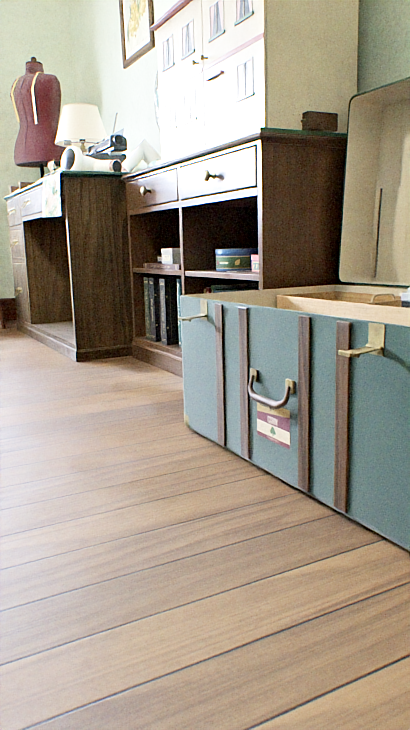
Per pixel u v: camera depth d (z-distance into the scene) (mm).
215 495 1128
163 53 2041
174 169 2019
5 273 4033
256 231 2159
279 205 1618
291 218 1643
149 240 2488
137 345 2497
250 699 620
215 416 1370
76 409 1761
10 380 2182
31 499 1133
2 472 1276
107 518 1044
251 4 1562
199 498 1116
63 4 3938
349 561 882
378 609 765
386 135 1660
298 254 1672
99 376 2207
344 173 1651
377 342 886
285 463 1139
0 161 3910
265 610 769
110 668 671
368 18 1691
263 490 1145
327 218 1699
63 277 3272
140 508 1081
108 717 601
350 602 781
